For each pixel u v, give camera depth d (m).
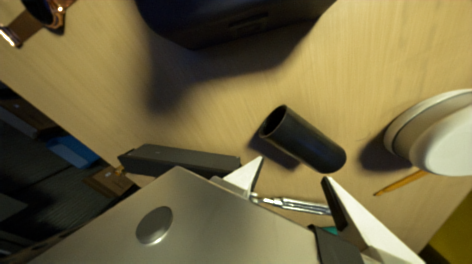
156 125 0.205
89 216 1.198
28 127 0.858
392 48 0.116
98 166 1.371
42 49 0.160
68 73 0.174
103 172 1.096
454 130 0.107
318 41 0.120
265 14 0.083
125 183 1.224
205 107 0.175
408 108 0.142
